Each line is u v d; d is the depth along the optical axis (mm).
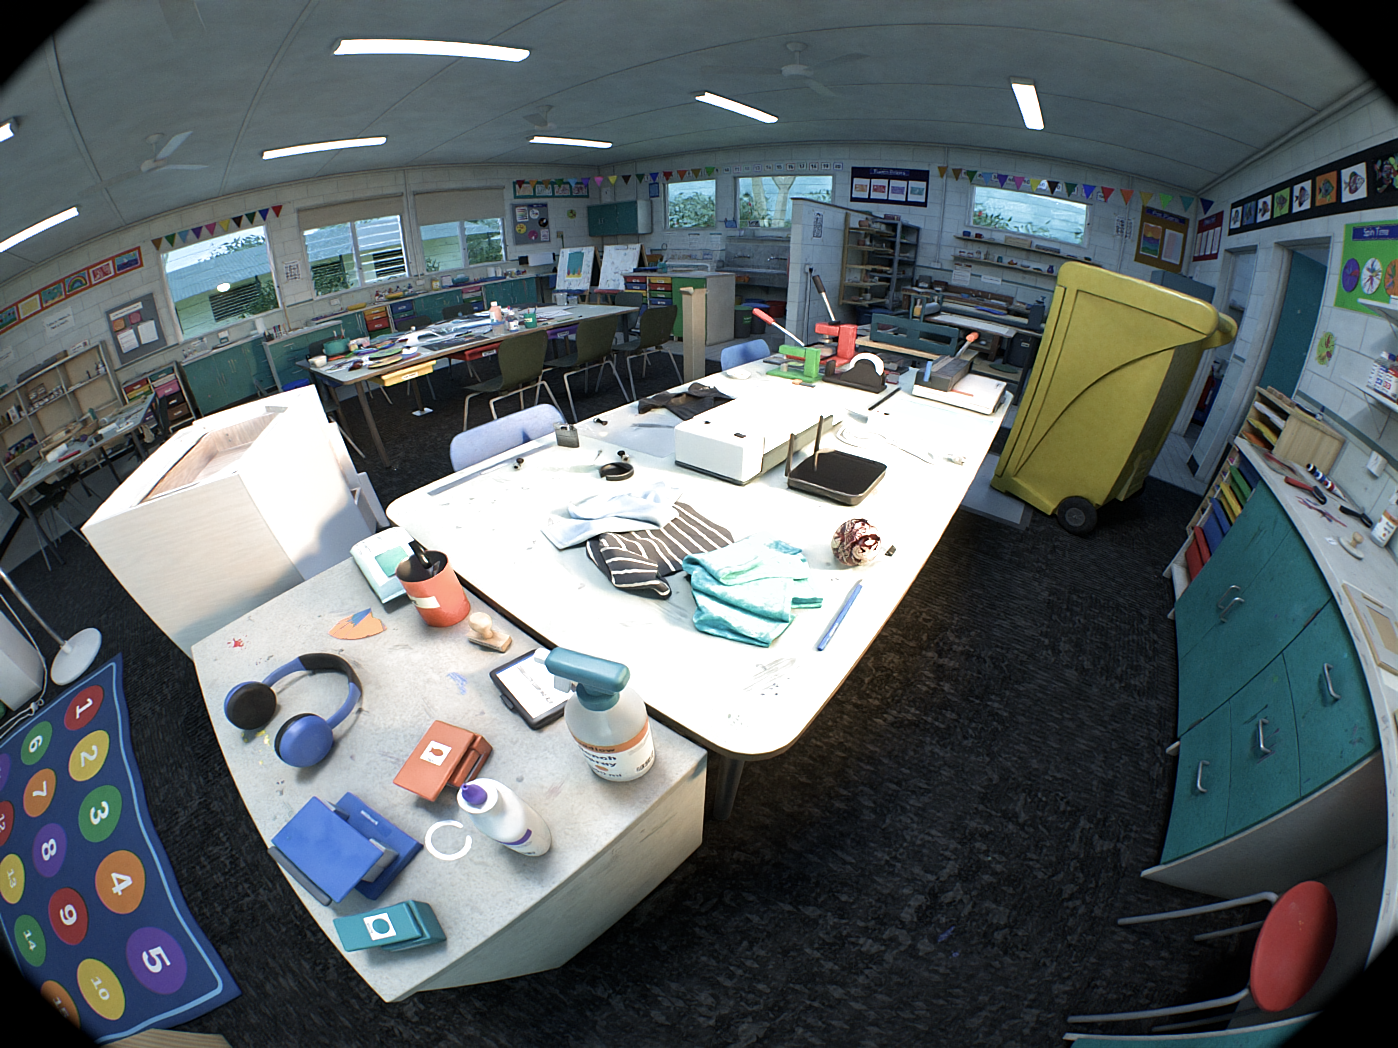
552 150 4991
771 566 703
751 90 2818
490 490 951
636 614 657
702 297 3036
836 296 4418
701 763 498
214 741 947
